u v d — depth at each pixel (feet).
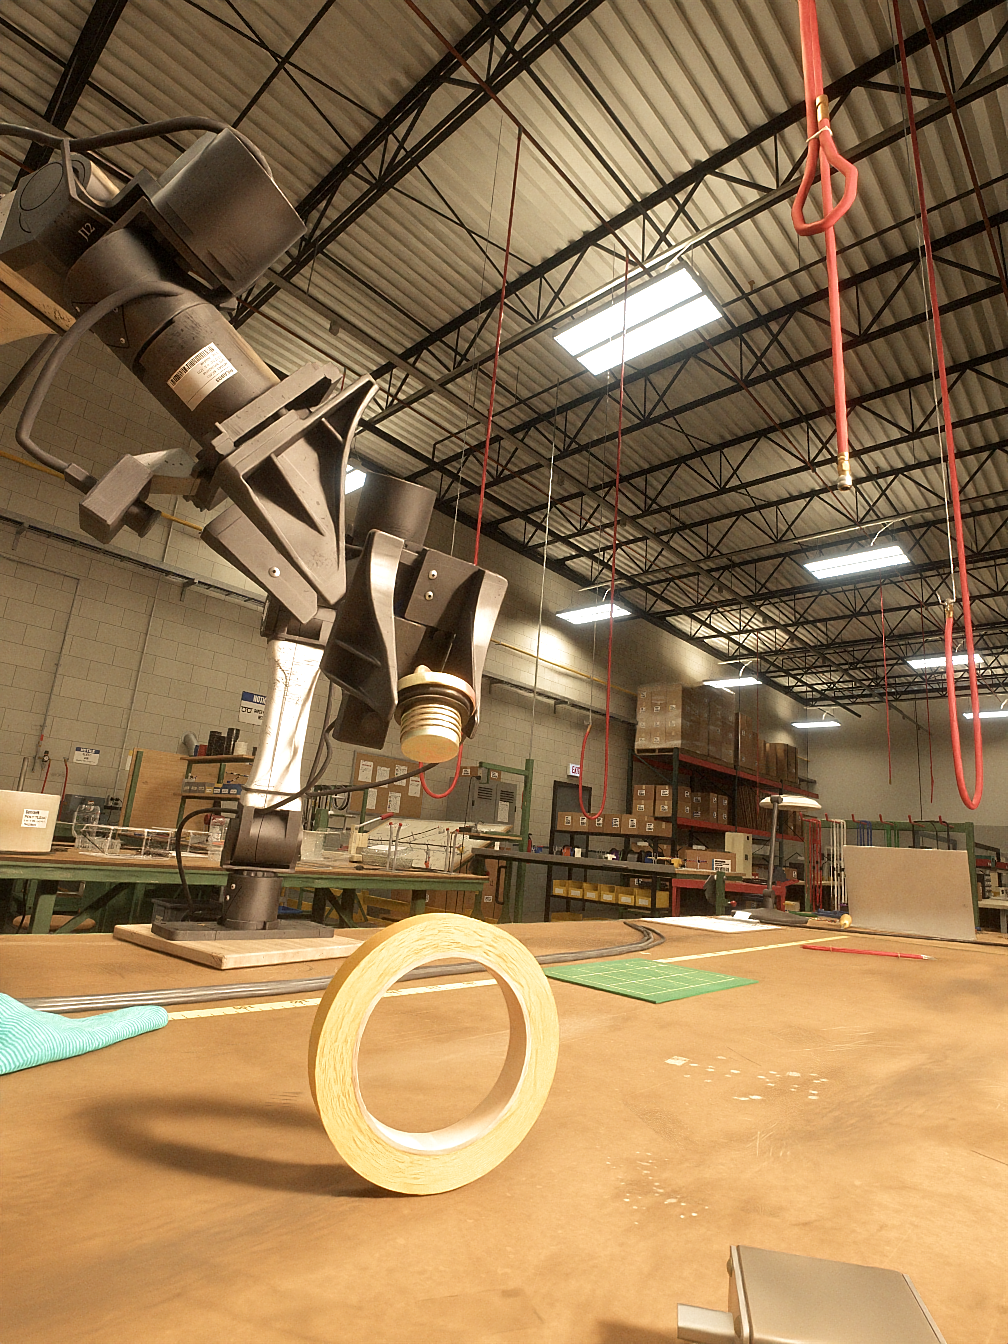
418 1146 0.923
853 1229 0.896
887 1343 0.528
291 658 2.676
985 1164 1.127
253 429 1.208
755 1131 1.224
